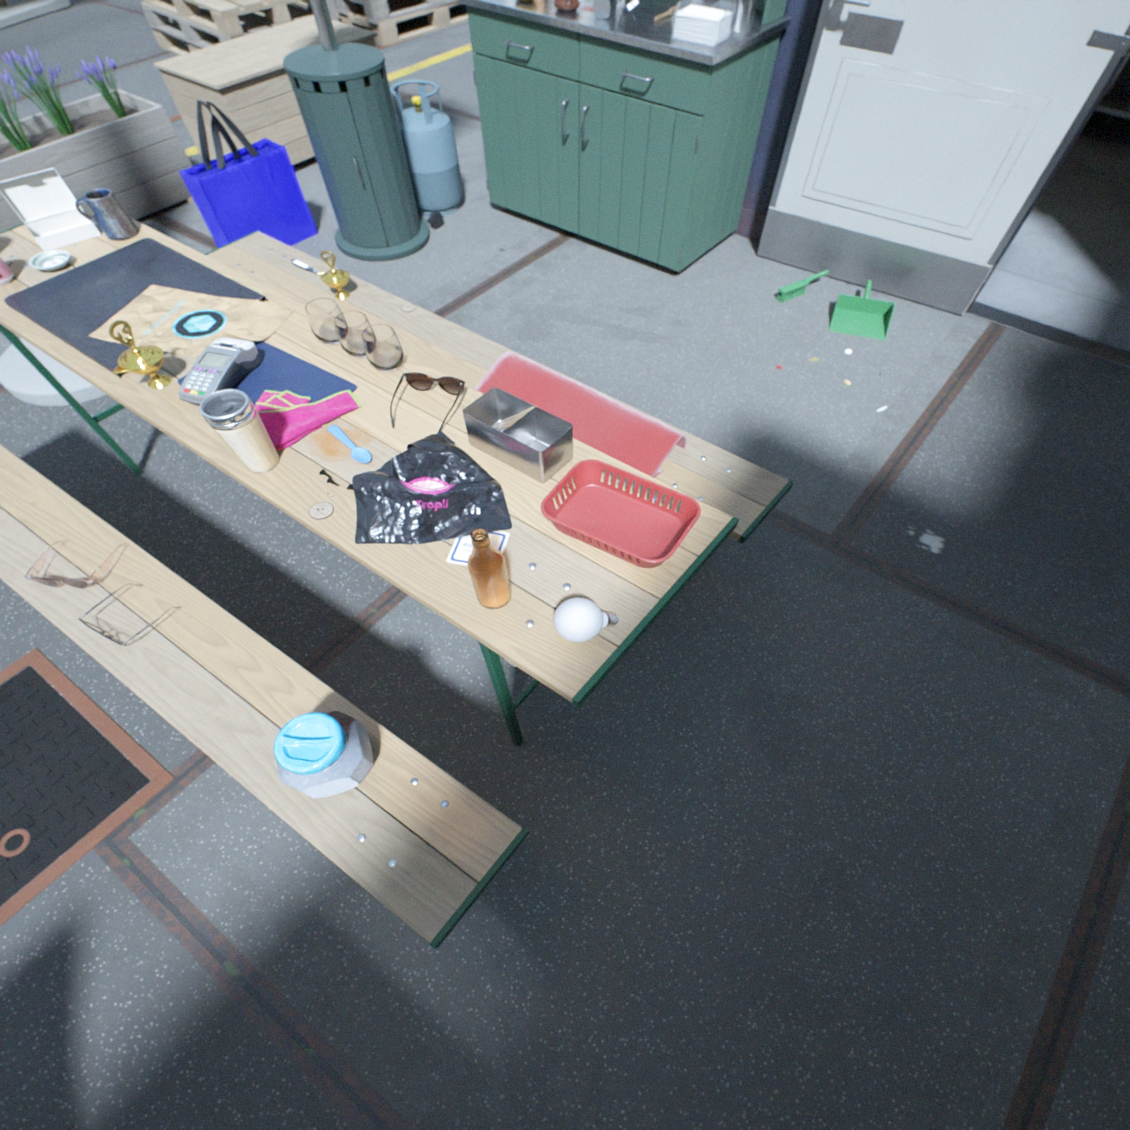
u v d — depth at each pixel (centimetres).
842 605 199.2
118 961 142.8
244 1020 136.9
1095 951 146.1
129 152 305.5
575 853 157.1
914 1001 140.3
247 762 123.3
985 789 167.0
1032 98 219.9
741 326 281.4
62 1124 125.9
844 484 228.3
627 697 180.9
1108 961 144.9
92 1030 135.4
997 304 293.0
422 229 316.6
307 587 200.9
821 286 300.1
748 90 255.5
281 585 201.2
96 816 160.5
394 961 143.5
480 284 298.1
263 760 123.5
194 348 149.5
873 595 201.4
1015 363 268.7
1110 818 163.1
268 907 149.4
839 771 169.4
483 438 126.6
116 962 142.6
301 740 109.5
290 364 146.2
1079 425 247.2
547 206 313.1
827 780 168.0
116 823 159.4
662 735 174.7
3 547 152.0
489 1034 136.0
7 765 167.5
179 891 151.1
